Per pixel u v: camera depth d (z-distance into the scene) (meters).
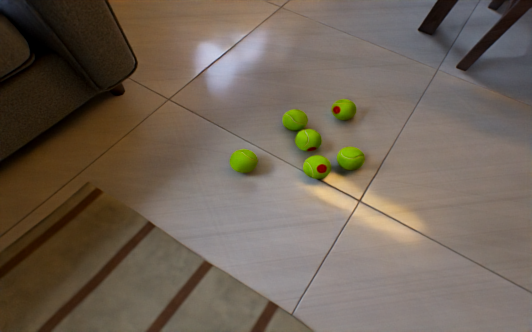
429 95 0.963
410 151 0.847
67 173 0.763
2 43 0.514
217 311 0.611
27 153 0.788
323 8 1.182
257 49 1.039
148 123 0.857
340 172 0.802
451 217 0.749
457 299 0.652
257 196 0.755
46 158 0.783
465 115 0.926
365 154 0.835
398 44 1.088
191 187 0.760
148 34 1.054
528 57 1.081
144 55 0.999
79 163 0.779
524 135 0.895
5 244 0.669
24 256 0.651
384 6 1.207
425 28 1.111
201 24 1.095
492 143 0.874
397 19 1.166
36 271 0.637
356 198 0.764
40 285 0.625
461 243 0.716
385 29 1.130
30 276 0.632
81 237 0.676
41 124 0.696
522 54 1.088
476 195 0.784
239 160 0.739
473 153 0.853
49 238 0.672
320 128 0.875
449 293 0.657
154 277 0.639
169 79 0.948
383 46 1.078
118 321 0.598
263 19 1.126
